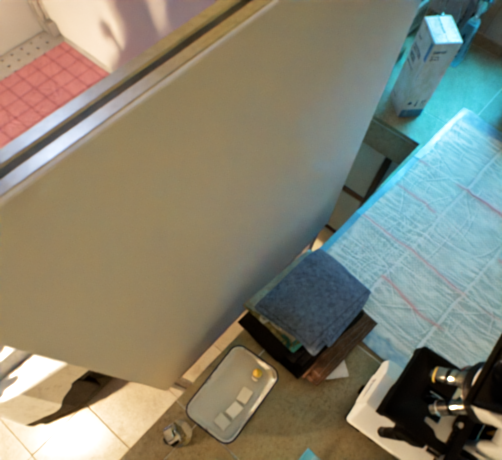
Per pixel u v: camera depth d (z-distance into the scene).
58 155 0.178
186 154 0.250
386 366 0.499
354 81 0.395
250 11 0.215
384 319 0.584
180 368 0.674
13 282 0.205
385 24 0.358
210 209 0.334
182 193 0.279
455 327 0.580
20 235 0.187
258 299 0.569
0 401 1.031
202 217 0.332
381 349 0.565
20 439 1.351
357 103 0.450
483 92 0.763
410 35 0.821
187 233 0.330
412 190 0.670
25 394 1.058
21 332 0.241
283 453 0.516
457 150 0.705
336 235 0.636
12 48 1.019
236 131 0.279
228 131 0.271
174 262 0.350
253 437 0.522
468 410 0.278
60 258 0.222
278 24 0.233
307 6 0.243
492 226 0.646
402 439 0.381
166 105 0.205
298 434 0.525
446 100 0.754
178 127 0.225
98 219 0.225
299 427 0.528
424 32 0.616
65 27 0.996
